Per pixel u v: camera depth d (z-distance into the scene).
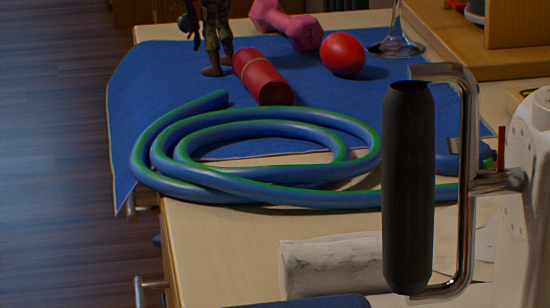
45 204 3.270
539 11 1.375
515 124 0.751
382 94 1.309
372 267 0.862
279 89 1.235
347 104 1.279
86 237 3.076
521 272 0.748
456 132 1.199
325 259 0.860
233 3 3.733
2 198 3.312
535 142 0.719
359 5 2.212
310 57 1.436
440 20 1.501
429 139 0.701
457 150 1.104
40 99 4.071
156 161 1.089
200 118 1.199
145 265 2.926
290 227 1.006
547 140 0.707
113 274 2.885
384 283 0.866
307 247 0.867
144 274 2.882
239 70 1.313
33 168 3.508
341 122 1.198
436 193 1.037
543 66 1.349
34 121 3.873
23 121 3.875
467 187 0.725
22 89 4.171
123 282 2.847
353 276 0.860
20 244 3.045
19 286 2.837
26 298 2.782
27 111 3.962
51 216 3.198
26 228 3.131
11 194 3.336
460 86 0.700
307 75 1.373
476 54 1.368
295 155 1.153
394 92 0.692
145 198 3.296
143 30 1.561
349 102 1.286
